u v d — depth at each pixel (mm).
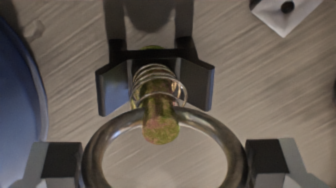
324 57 202
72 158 139
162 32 186
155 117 153
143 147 221
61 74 193
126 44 184
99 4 176
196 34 188
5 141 180
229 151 146
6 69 171
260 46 195
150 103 159
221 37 190
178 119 160
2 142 179
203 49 193
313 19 190
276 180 137
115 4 177
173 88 180
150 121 153
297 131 226
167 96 163
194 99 181
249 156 146
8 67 171
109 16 180
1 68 169
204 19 185
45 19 178
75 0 174
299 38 194
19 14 175
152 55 176
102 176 136
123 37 186
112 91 174
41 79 193
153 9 180
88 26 181
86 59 190
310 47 198
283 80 207
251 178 146
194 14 183
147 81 163
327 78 208
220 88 206
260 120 219
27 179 131
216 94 207
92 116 207
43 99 197
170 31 186
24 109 181
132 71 176
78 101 202
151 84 167
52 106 202
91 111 206
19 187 129
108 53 189
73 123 209
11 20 177
